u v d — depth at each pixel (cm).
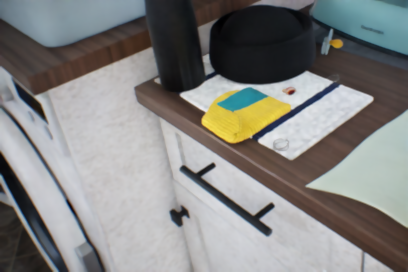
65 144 76.7
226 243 85.3
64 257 96.7
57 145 77.8
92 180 77.9
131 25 77.8
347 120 65.2
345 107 67.2
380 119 64.9
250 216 62.9
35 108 77.2
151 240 92.0
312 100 69.4
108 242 84.6
